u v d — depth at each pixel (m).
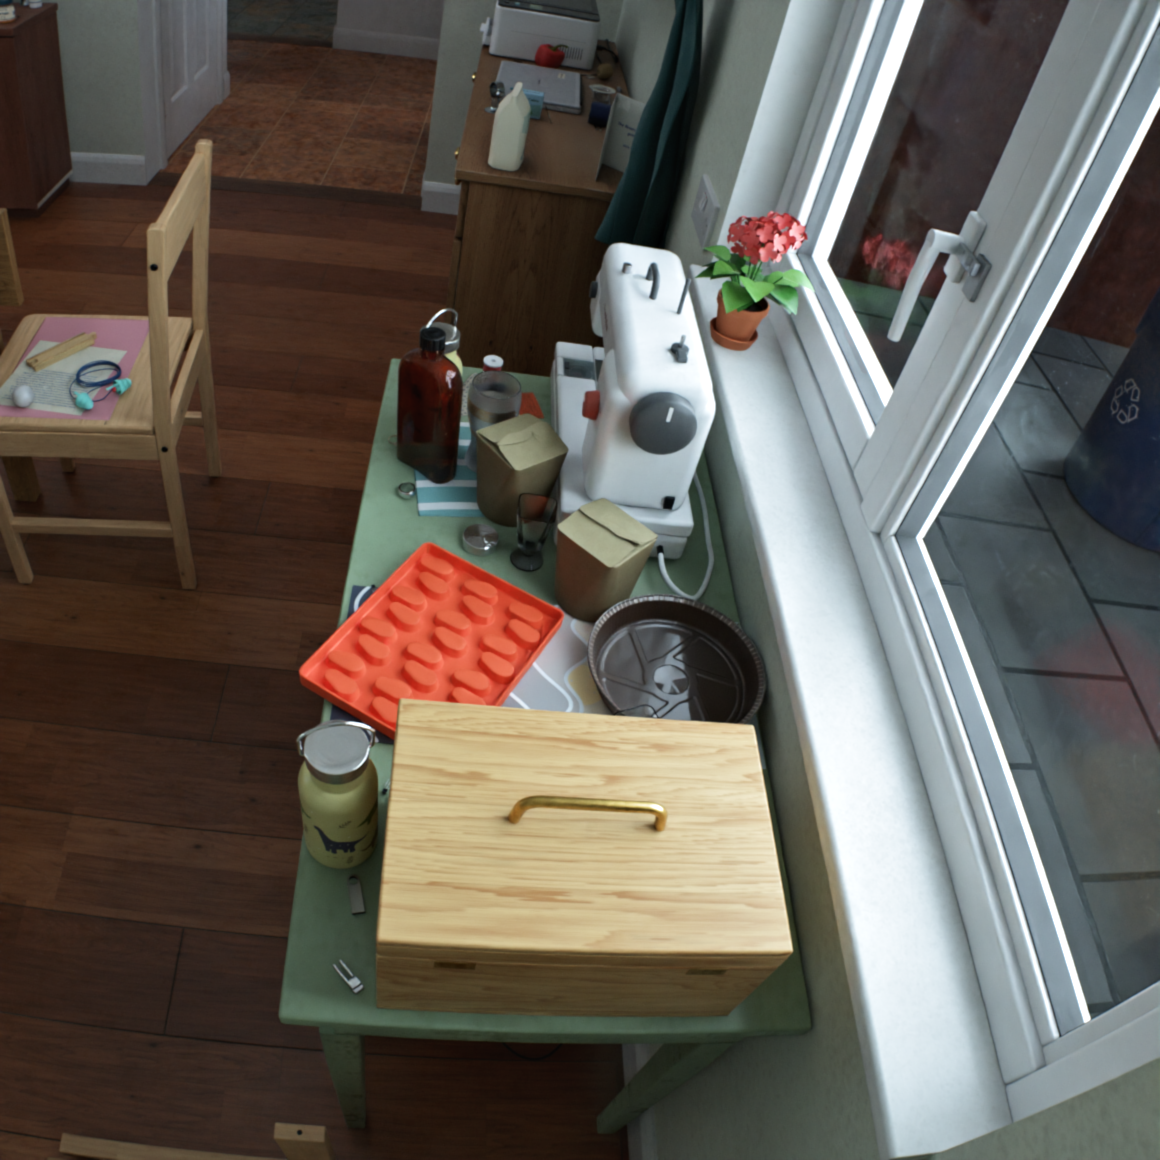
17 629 1.763
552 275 2.022
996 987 0.667
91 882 1.451
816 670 0.897
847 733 0.849
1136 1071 0.420
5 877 1.414
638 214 1.830
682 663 1.080
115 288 2.674
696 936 0.676
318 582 2.022
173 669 1.786
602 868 0.702
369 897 0.816
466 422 1.317
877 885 0.741
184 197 1.473
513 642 1.038
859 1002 0.673
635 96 2.386
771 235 1.151
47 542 1.936
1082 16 0.641
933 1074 0.632
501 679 1.006
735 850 0.735
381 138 3.834
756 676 1.057
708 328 1.324
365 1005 0.746
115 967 1.364
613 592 1.056
